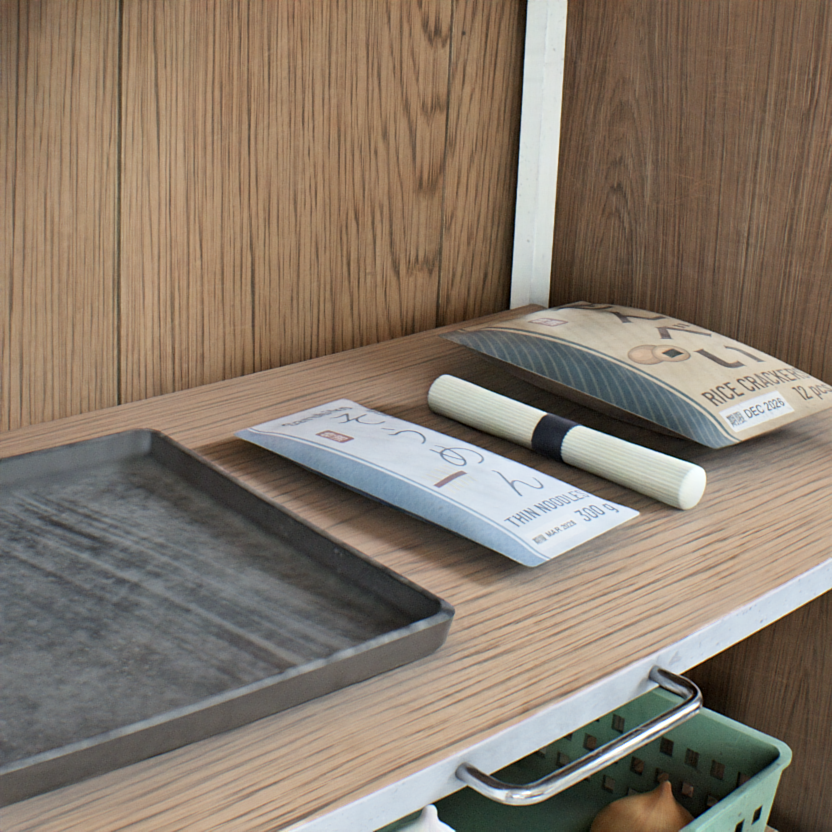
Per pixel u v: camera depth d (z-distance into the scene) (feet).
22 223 3.213
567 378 3.087
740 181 3.658
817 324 3.516
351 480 2.669
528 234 3.894
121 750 1.814
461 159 4.056
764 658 3.675
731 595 2.357
